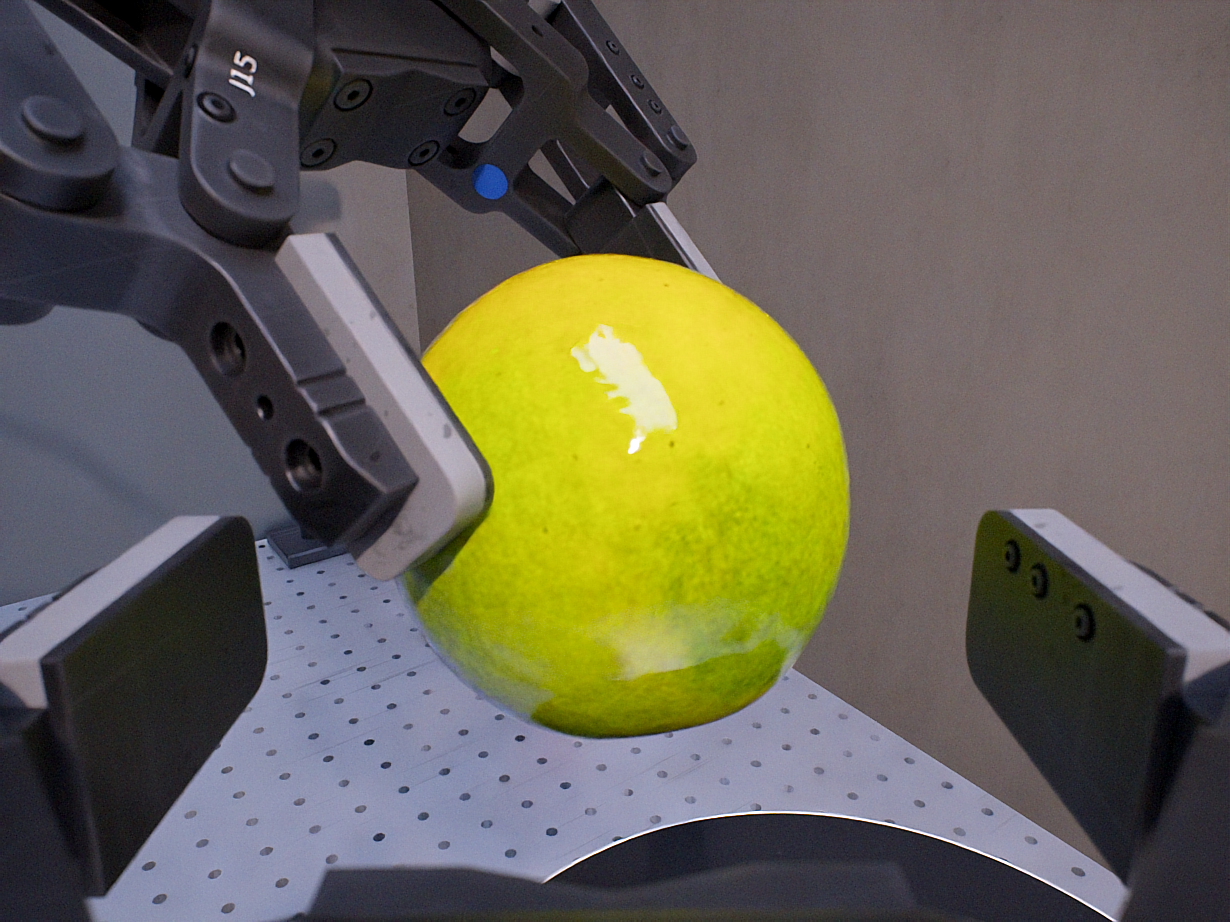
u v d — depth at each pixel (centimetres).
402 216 124.4
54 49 9.4
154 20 12.5
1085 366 54.2
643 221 16.7
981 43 55.0
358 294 10.6
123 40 12.4
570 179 19.6
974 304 59.1
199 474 119.1
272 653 63.9
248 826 48.7
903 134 60.5
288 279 10.5
